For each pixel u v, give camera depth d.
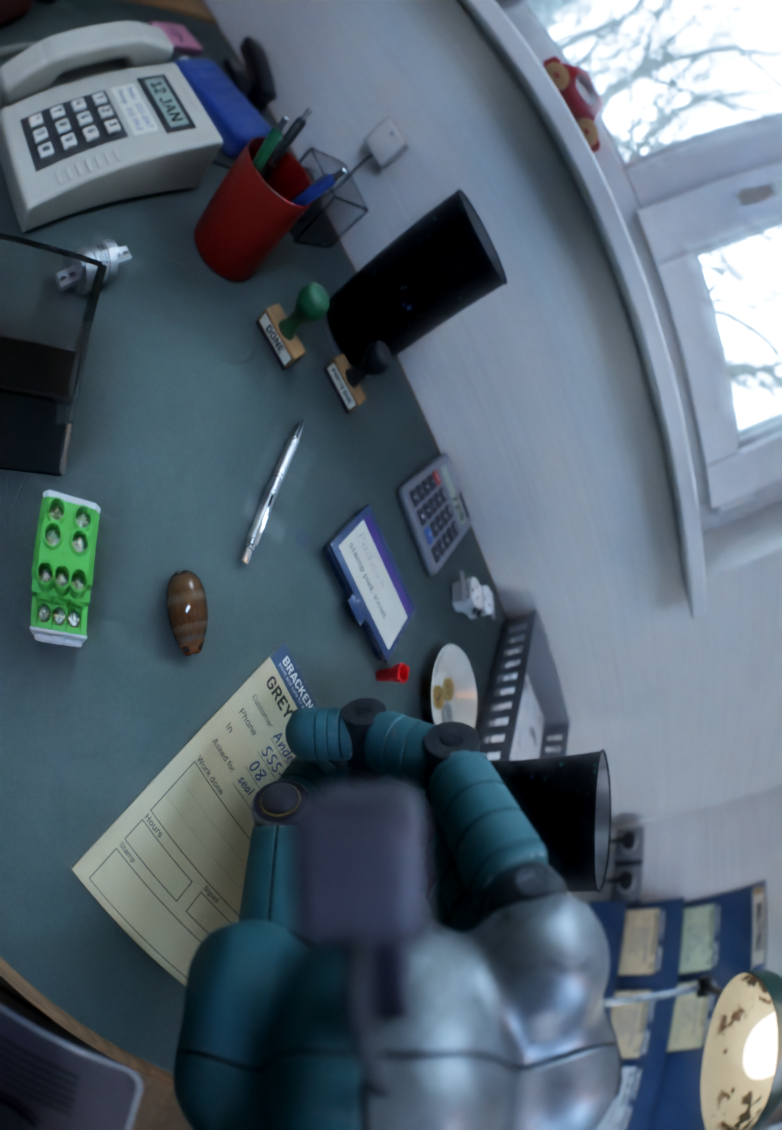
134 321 0.217
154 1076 0.080
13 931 0.065
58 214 0.151
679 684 0.567
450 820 0.131
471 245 0.306
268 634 0.270
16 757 0.109
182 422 0.244
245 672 0.247
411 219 0.448
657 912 0.531
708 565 0.481
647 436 0.439
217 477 0.262
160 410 0.230
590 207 0.323
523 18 0.290
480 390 0.523
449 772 0.148
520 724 0.578
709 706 0.551
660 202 0.346
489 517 0.607
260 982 0.067
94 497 0.181
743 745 0.540
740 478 0.447
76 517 0.134
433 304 0.357
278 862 0.136
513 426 0.525
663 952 0.447
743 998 0.087
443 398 0.552
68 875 0.110
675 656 0.550
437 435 0.583
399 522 0.445
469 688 0.460
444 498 0.512
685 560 0.440
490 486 0.582
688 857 0.601
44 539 0.115
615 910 0.592
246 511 0.278
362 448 0.418
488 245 0.376
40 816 0.110
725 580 0.453
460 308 0.370
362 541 0.361
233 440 0.280
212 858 0.184
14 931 0.066
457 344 0.507
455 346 0.509
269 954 0.077
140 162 0.185
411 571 0.442
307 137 0.432
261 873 0.129
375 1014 0.051
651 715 0.625
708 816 0.635
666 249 0.374
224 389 0.281
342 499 0.372
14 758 0.108
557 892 0.086
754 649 0.461
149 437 0.220
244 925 0.084
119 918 0.122
